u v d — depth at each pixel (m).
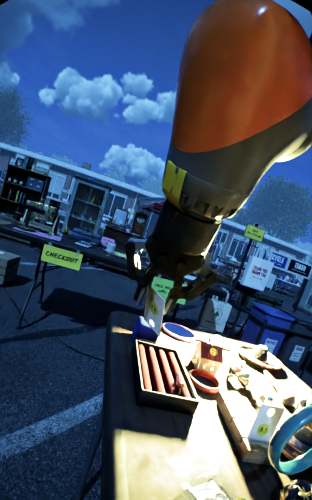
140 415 0.400
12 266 2.637
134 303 3.538
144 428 0.374
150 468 0.305
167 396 0.426
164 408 0.429
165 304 0.387
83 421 1.264
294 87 0.183
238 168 0.230
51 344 1.877
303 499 0.249
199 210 0.265
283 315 2.517
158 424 0.391
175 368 0.539
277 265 2.696
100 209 4.858
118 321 0.754
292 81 0.180
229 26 0.170
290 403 0.549
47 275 3.507
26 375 1.453
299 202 32.655
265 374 0.689
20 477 0.859
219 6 0.176
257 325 2.420
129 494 0.261
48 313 2.369
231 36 0.171
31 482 0.857
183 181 0.251
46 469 0.935
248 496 0.294
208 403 0.489
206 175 0.239
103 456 0.333
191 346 0.746
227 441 0.395
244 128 0.205
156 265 0.343
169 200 0.292
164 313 0.393
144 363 0.517
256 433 0.381
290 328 2.434
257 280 2.502
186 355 0.676
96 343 2.117
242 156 0.222
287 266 2.717
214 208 0.265
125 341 0.642
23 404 1.232
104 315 2.768
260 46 0.166
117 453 0.313
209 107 0.205
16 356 1.592
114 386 0.453
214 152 0.224
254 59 0.171
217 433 0.409
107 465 0.300
